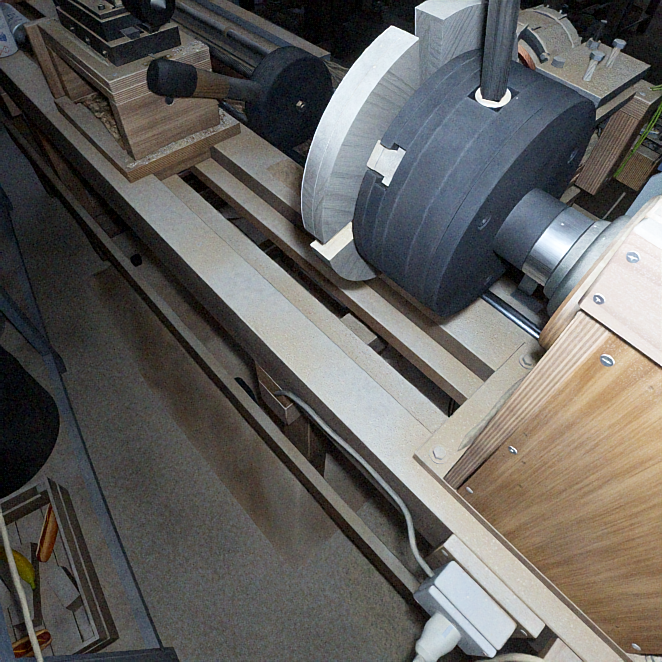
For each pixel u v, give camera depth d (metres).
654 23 3.620
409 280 0.353
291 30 3.072
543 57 0.561
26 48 1.064
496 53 0.255
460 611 0.434
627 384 0.236
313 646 1.110
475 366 0.608
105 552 1.101
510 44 0.250
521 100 0.284
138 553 1.211
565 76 0.479
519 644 1.127
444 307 0.377
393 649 1.111
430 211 0.303
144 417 1.436
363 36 2.600
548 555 0.400
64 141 0.859
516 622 0.428
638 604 0.336
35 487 1.063
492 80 0.272
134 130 0.712
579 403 0.270
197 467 1.355
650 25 3.583
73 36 0.715
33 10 1.194
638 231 0.180
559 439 0.302
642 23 3.419
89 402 1.454
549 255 0.326
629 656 0.391
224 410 1.288
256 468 1.266
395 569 0.873
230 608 1.150
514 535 0.428
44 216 1.931
